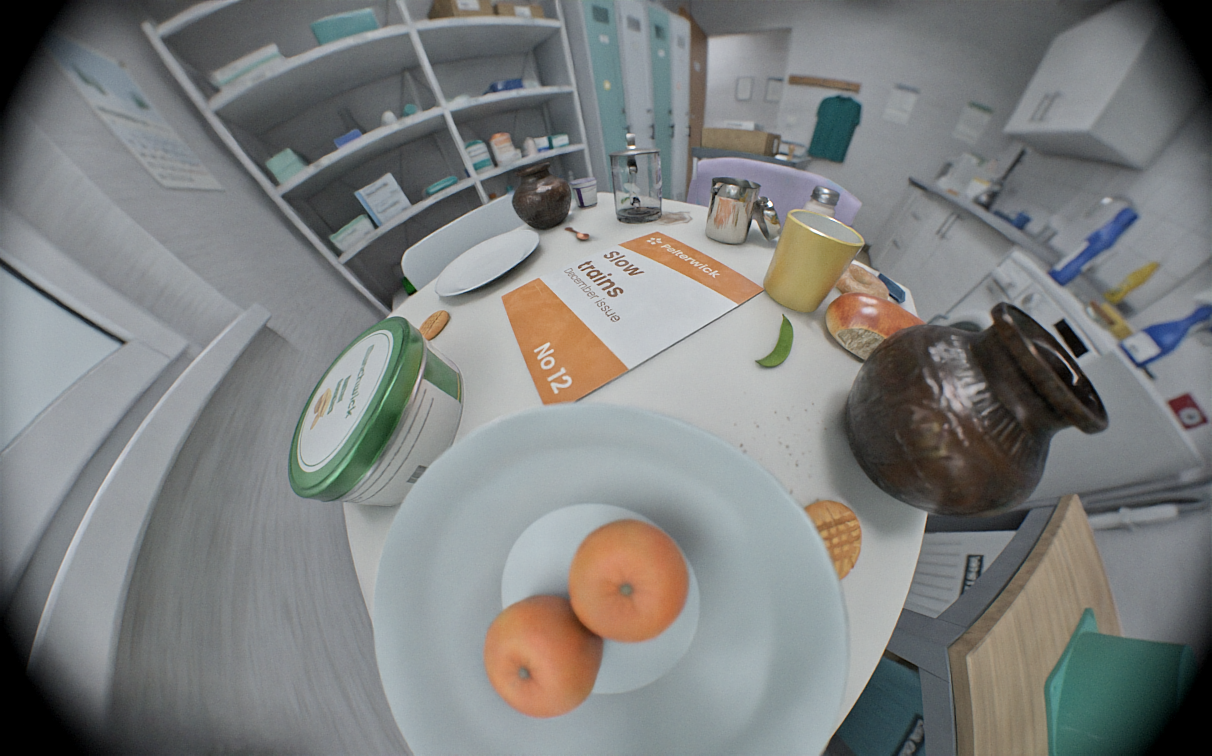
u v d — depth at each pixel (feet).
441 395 0.528
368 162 1.803
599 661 0.194
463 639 0.215
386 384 0.376
